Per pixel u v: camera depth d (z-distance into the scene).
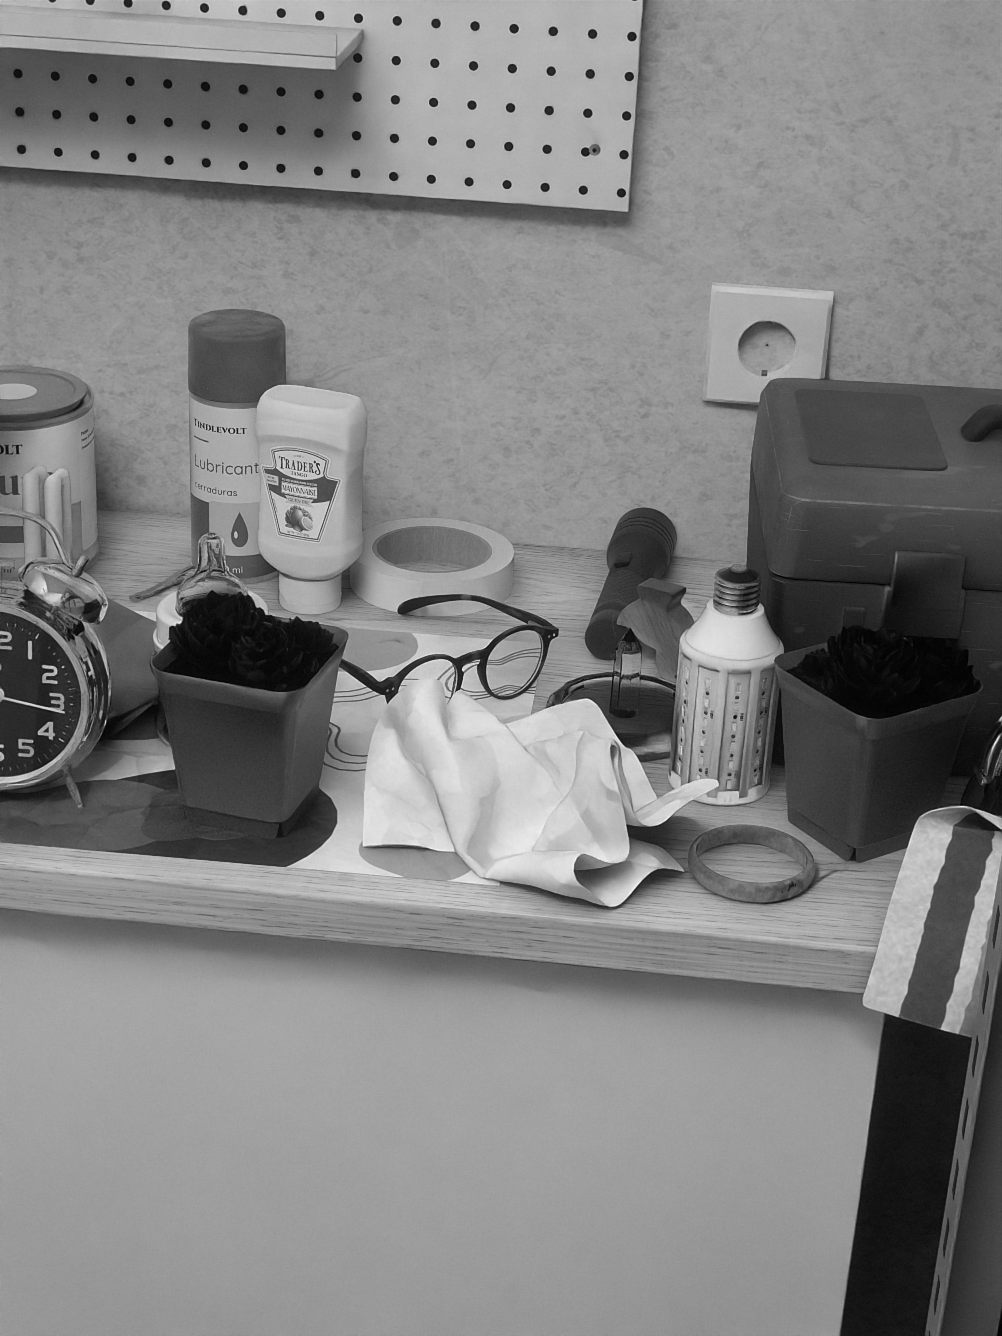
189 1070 1.305
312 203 1.573
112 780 1.316
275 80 1.519
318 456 1.480
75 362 1.642
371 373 1.621
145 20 1.490
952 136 1.506
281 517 1.508
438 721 1.255
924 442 1.355
